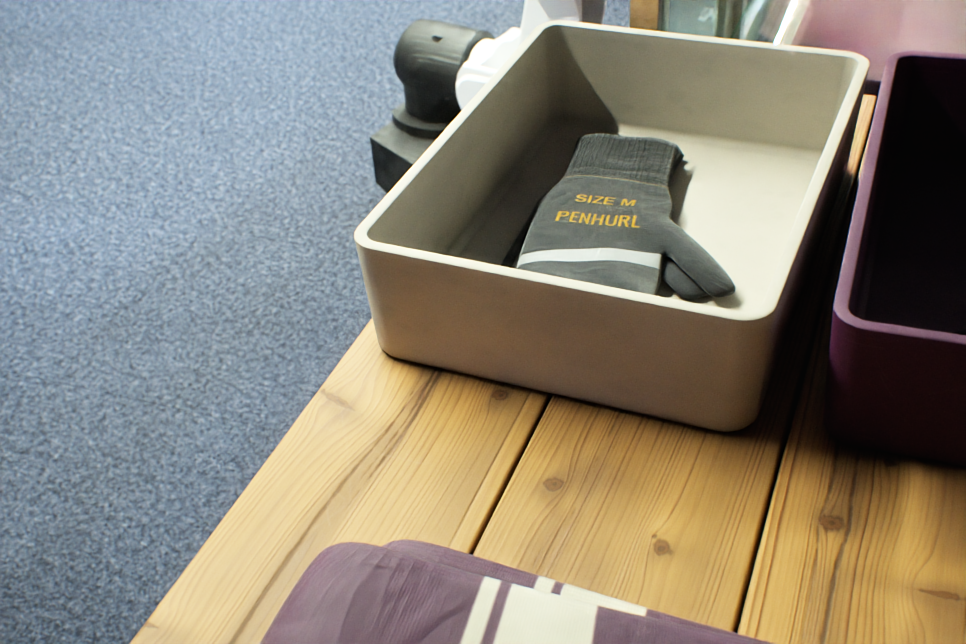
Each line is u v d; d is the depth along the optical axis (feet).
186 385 6.645
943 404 2.203
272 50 10.096
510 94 3.106
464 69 7.179
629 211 2.897
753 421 2.396
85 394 6.628
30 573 5.620
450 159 2.825
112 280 7.497
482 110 2.953
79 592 5.511
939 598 2.058
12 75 9.894
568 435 2.420
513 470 2.365
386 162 7.628
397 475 2.354
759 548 2.166
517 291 2.359
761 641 1.920
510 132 3.150
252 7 10.833
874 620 2.027
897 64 2.993
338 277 7.406
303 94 9.426
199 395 6.571
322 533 2.243
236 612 2.107
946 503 2.228
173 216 8.068
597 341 2.361
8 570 5.643
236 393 6.568
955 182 3.054
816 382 2.512
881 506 2.228
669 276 2.746
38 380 6.746
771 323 2.233
